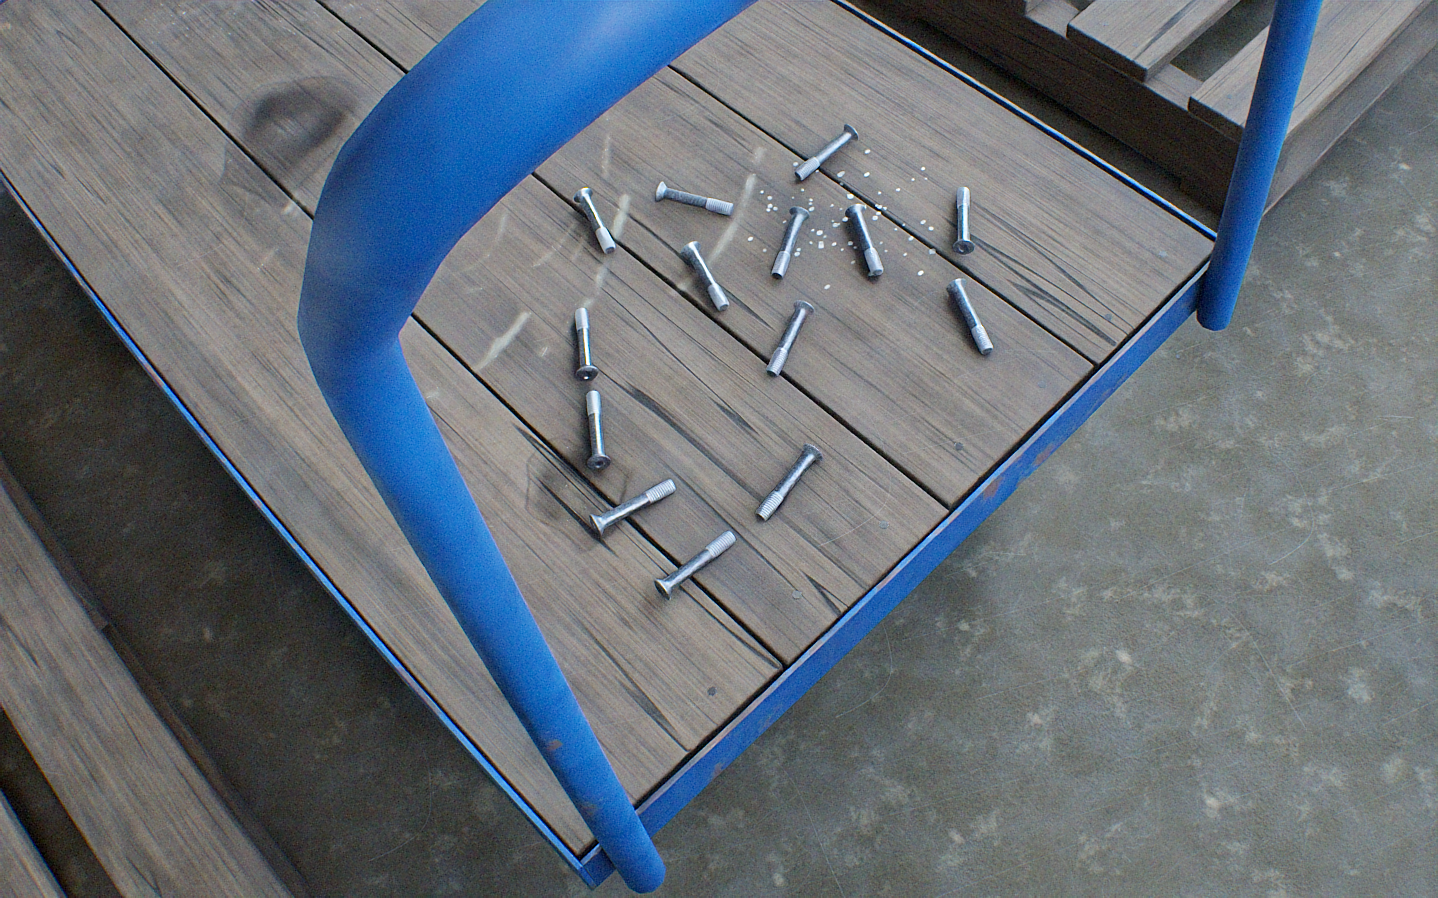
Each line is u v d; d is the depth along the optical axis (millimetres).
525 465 944
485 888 1077
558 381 981
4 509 1154
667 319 1004
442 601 890
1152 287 991
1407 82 1499
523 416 967
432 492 431
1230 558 1193
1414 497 1211
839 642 875
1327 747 1090
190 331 1031
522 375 986
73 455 1340
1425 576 1167
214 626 1223
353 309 276
